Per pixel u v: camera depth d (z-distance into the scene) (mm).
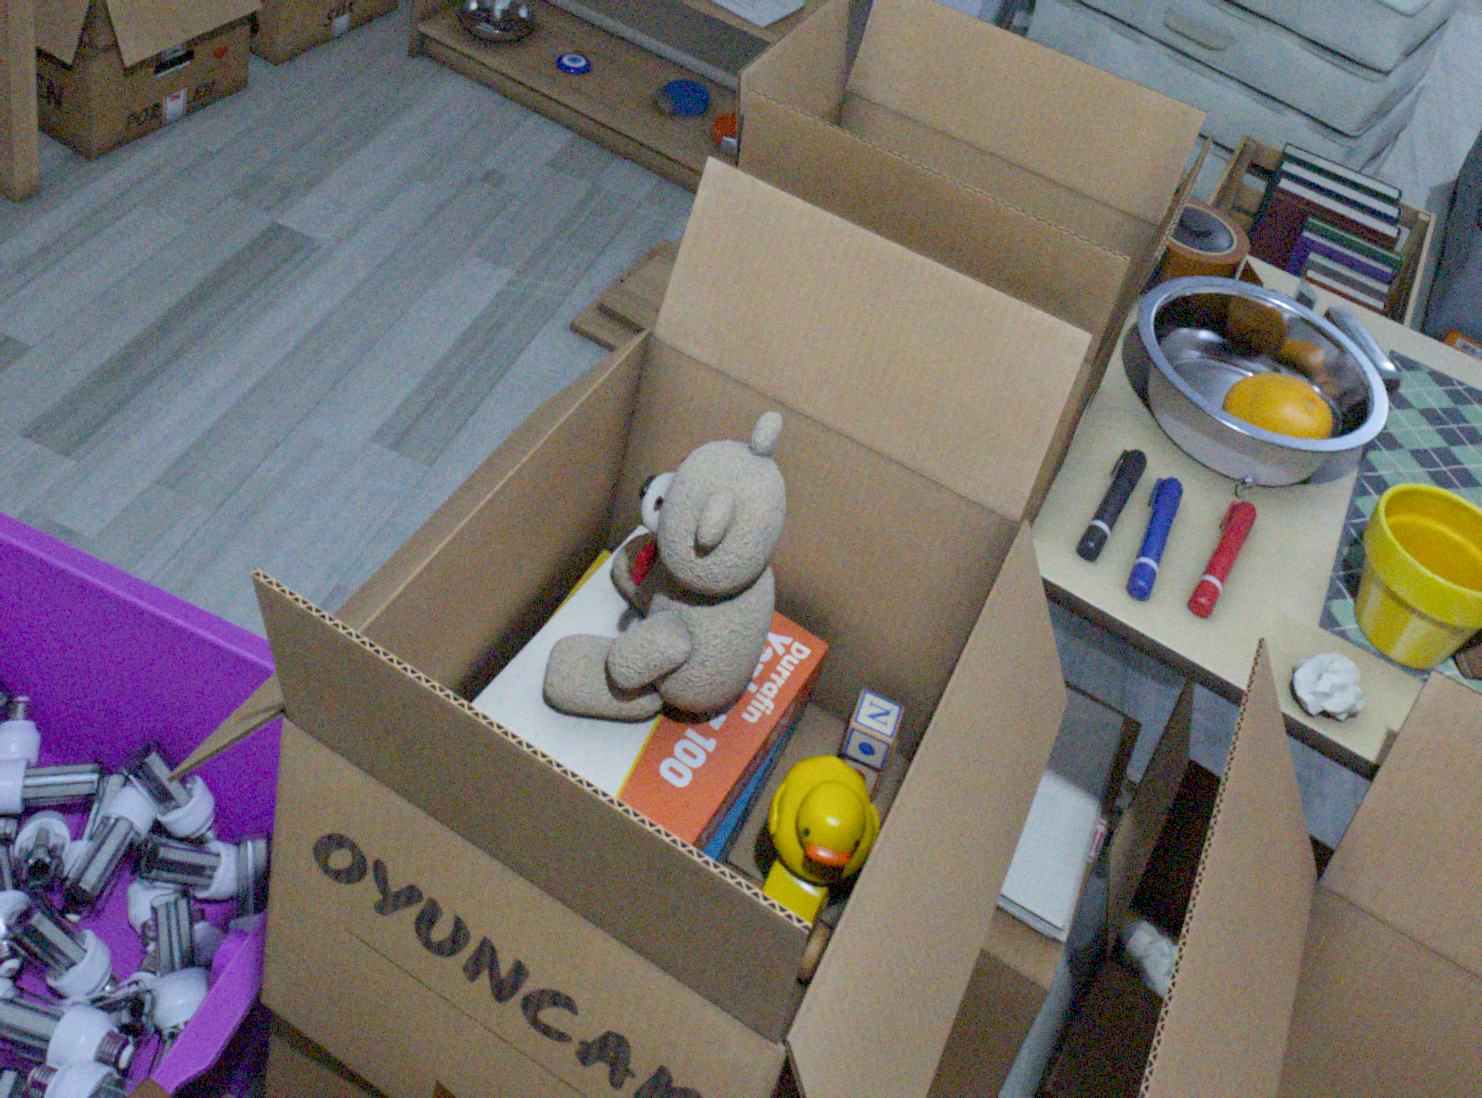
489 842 711
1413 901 932
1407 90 2948
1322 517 1176
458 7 2917
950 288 982
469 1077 801
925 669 1068
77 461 1877
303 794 780
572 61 2800
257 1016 1258
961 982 832
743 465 935
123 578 1415
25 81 2199
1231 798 822
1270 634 1058
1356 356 1251
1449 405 1338
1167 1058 692
